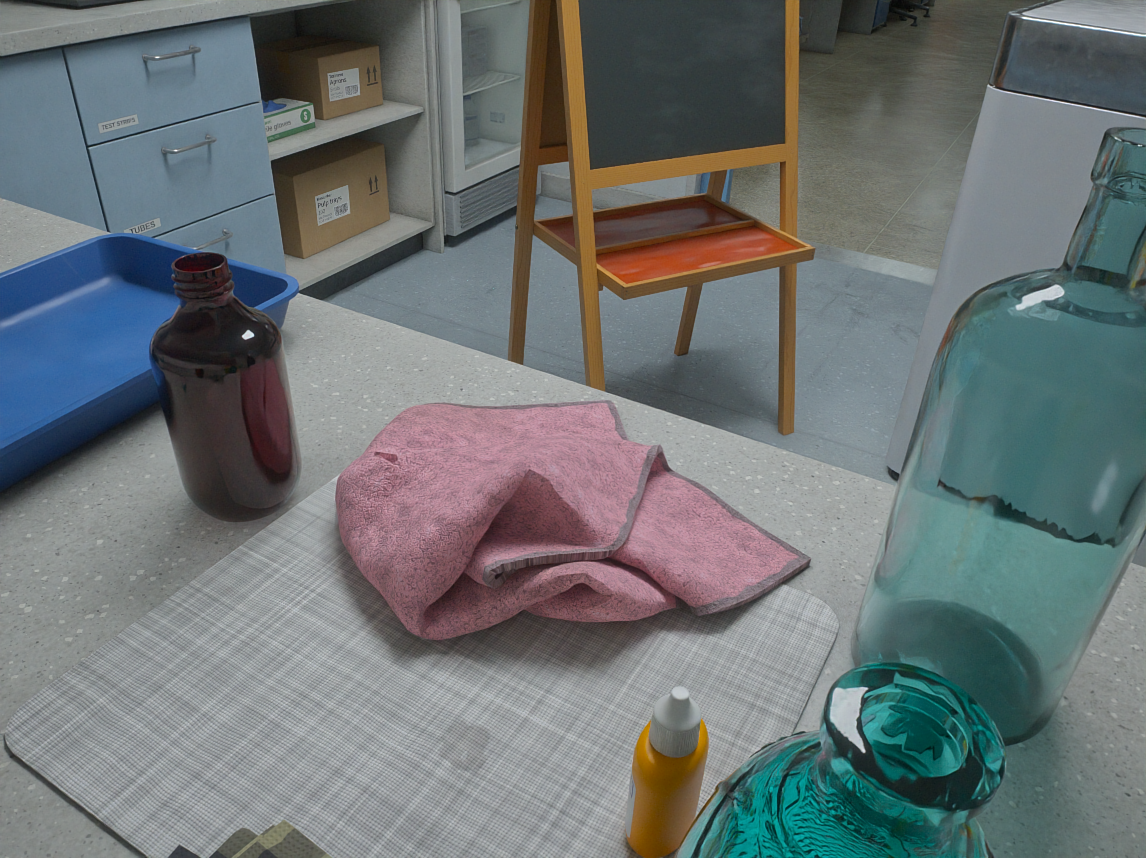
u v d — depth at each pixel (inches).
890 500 19.75
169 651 15.30
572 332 103.37
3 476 18.58
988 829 13.02
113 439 20.76
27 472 19.15
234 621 15.95
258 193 90.88
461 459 17.49
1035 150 61.78
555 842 12.60
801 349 101.70
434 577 15.35
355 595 16.62
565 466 16.52
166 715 14.18
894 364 99.45
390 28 107.97
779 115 75.05
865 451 84.64
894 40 284.65
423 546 15.42
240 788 13.13
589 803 13.14
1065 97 59.21
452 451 17.70
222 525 18.30
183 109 80.19
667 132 70.26
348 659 15.31
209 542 17.85
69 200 73.42
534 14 66.65
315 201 106.09
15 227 31.79
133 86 75.22
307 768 13.47
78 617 16.00
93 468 19.79
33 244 30.50
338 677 14.97
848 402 92.16
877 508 19.49
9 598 16.32
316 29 113.82
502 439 20.69
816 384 95.08
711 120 71.91
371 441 21.04
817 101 206.65
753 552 17.82
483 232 129.05
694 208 84.94
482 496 15.57
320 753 13.70
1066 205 61.95
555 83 71.54
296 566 17.22
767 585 16.93
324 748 13.78
